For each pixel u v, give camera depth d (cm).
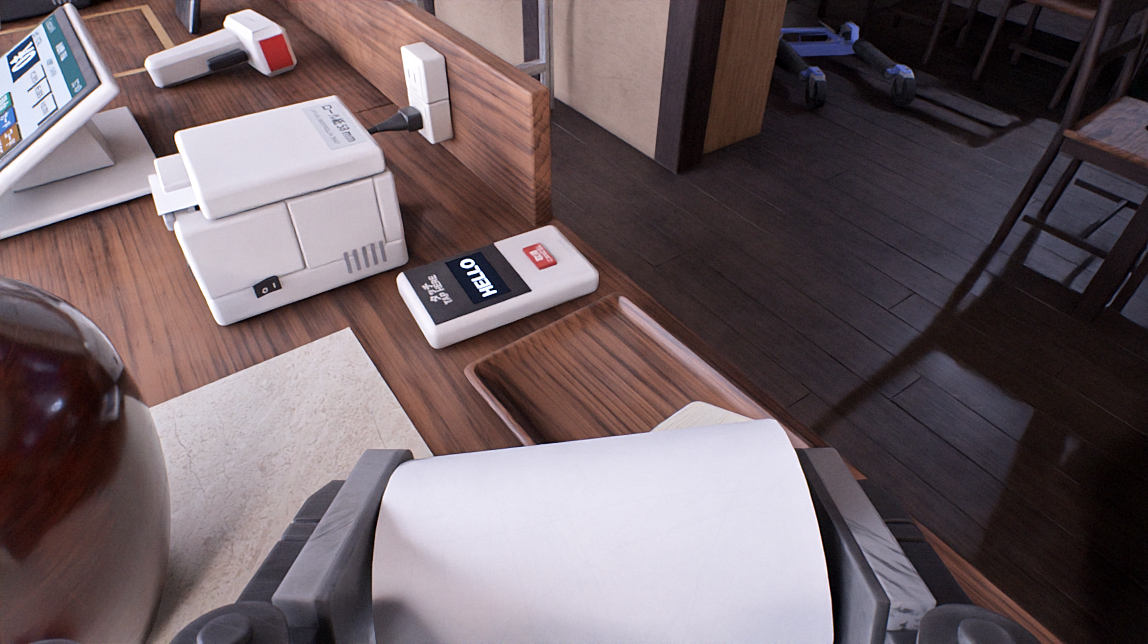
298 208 46.6
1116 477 144.4
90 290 52.6
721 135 249.2
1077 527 135.3
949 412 157.9
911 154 252.0
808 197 228.0
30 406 22.0
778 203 225.1
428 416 43.6
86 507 23.1
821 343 175.0
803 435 42.8
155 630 33.0
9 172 52.6
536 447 10.4
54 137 53.2
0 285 25.1
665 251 204.1
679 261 200.5
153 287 53.0
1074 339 177.1
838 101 286.0
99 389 24.7
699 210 221.2
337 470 40.3
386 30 71.2
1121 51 179.2
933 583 8.1
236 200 43.9
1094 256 205.2
